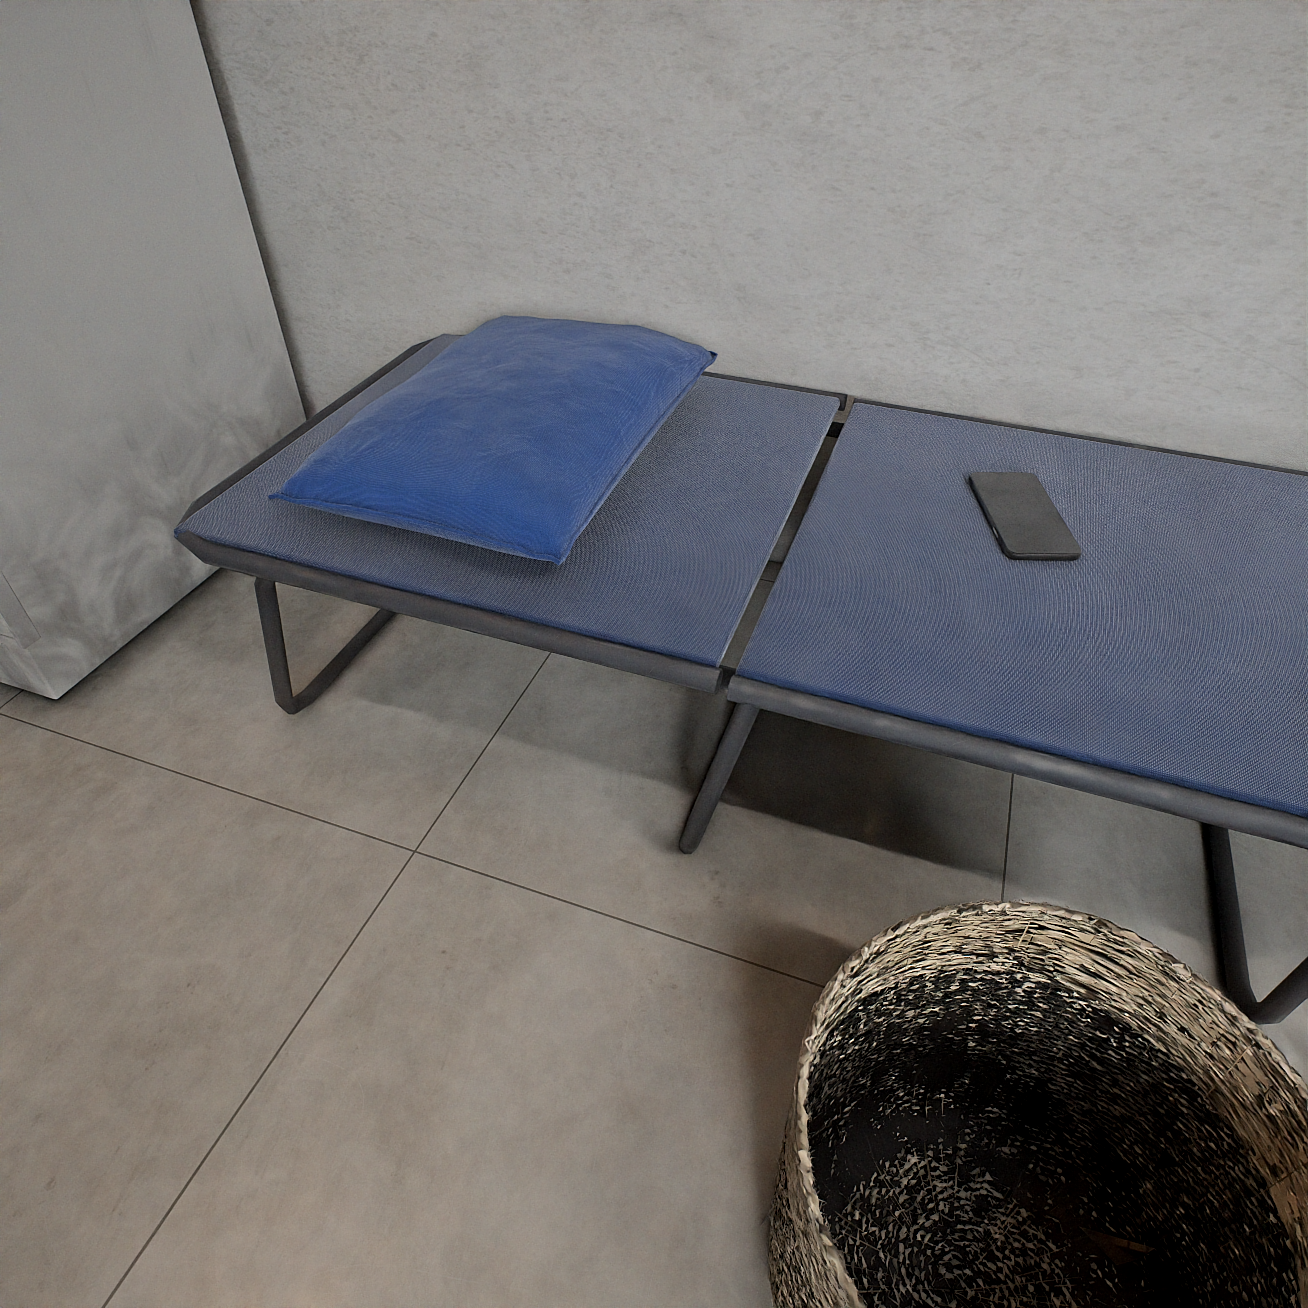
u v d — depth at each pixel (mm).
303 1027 811
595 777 1035
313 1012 822
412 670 1168
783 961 864
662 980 848
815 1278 478
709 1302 659
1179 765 659
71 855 948
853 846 966
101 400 1060
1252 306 937
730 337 1155
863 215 1010
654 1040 805
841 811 1001
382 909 903
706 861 950
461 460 816
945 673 732
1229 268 923
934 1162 728
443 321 1289
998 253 987
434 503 803
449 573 824
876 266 1039
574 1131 747
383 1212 701
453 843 964
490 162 1119
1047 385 1058
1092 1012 622
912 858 955
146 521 1162
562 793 1017
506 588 808
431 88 1086
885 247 1023
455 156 1129
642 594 804
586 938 881
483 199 1152
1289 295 919
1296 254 896
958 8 865
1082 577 832
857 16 897
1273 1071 522
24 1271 670
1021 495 922
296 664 1175
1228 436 1025
